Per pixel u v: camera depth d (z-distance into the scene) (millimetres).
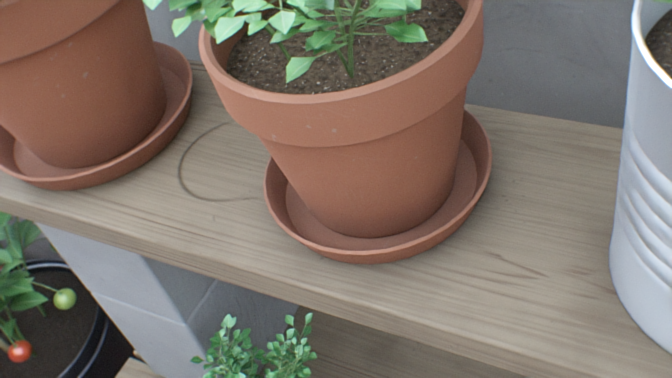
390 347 925
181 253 545
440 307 464
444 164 473
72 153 598
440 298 469
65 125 570
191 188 583
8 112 556
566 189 510
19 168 633
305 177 455
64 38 504
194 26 820
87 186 601
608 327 433
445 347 471
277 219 508
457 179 529
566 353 427
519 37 637
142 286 738
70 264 786
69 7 496
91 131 584
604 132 539
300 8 388
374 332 944
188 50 858
